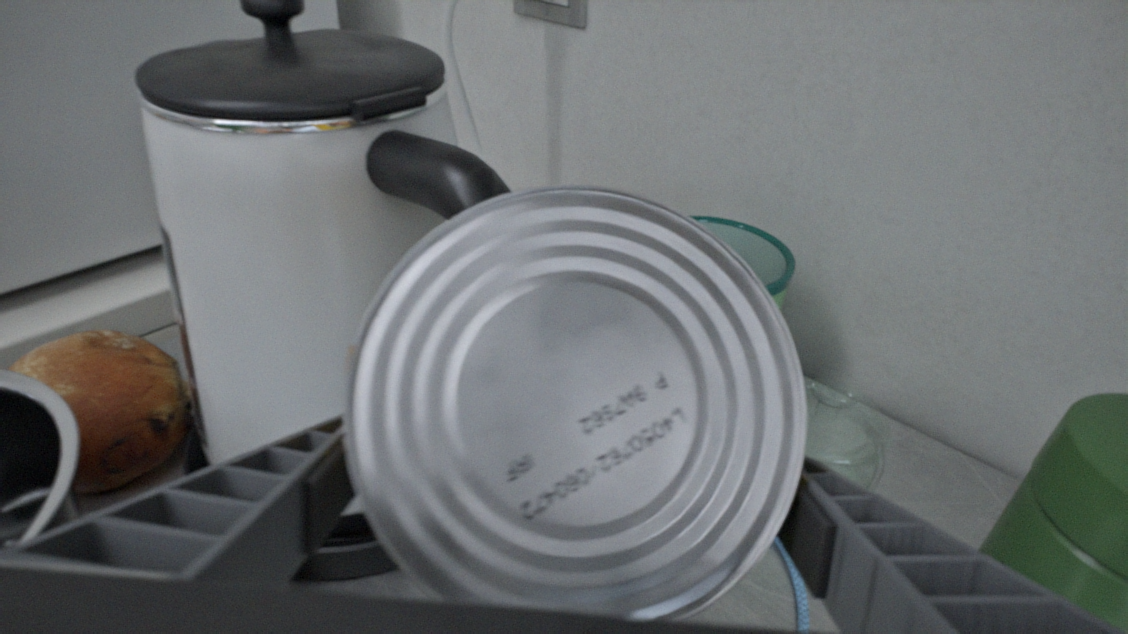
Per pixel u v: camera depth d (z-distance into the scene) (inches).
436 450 4.23
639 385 4.36
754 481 4.26
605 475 4.22
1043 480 10.10
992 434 15.62
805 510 4.17
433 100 10.28
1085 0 11.59
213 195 9.42
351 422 4.28
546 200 4.66
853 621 3.60
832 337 17.48
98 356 14.12
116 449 13.66
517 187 23.74
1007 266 14.02
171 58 9.98
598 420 4.30
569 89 20.32
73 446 9.83
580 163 21.20
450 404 4.30
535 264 4.53
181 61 9.81
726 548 4.15
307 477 3.96
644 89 18.47
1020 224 13.56
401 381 4.32
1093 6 11.55
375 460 4.21
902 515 3.98
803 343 18.16
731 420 4.33
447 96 11.07
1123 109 11.81
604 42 18.77
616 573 4.10
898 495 14.87
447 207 8.60
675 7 16.88
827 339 17.61
